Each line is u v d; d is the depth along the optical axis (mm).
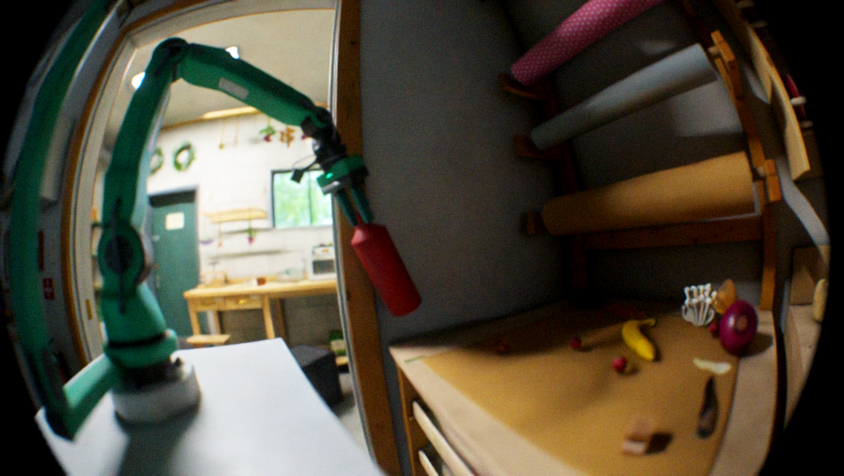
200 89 1795
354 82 612
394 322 625
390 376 612
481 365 410
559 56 507
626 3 253
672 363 222
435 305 661
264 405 272
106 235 171
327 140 460
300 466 168
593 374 290
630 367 268
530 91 728
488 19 819
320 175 504
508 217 751
